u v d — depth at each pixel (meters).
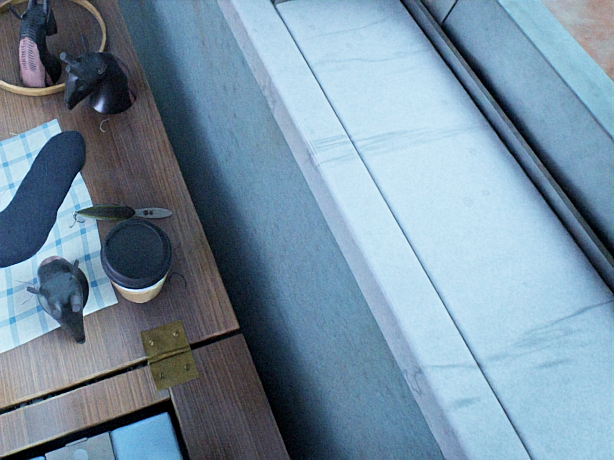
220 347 0.560
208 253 0.609
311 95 0.372
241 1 0.415
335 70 0.382
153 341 0.562
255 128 0.536
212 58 0.614
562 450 0.267
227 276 0.847
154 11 0.849
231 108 0.595
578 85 0.308
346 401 0.494
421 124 0.360
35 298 0.587
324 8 0.411
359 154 0.351
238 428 0.523
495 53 0.352
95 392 0.540
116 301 0.583
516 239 0.320
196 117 0.766
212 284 0.592
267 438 0.519
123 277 0.488
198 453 0.513
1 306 0.583
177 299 0.585
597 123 0.297
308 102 0.369
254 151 0.558
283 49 0.392
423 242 0.320
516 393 0.280
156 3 0.820
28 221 0.622
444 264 0.313
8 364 0.555
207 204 0.849
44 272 0.519
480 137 0.354
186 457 0.675
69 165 0.657
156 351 0.558
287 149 0.470
